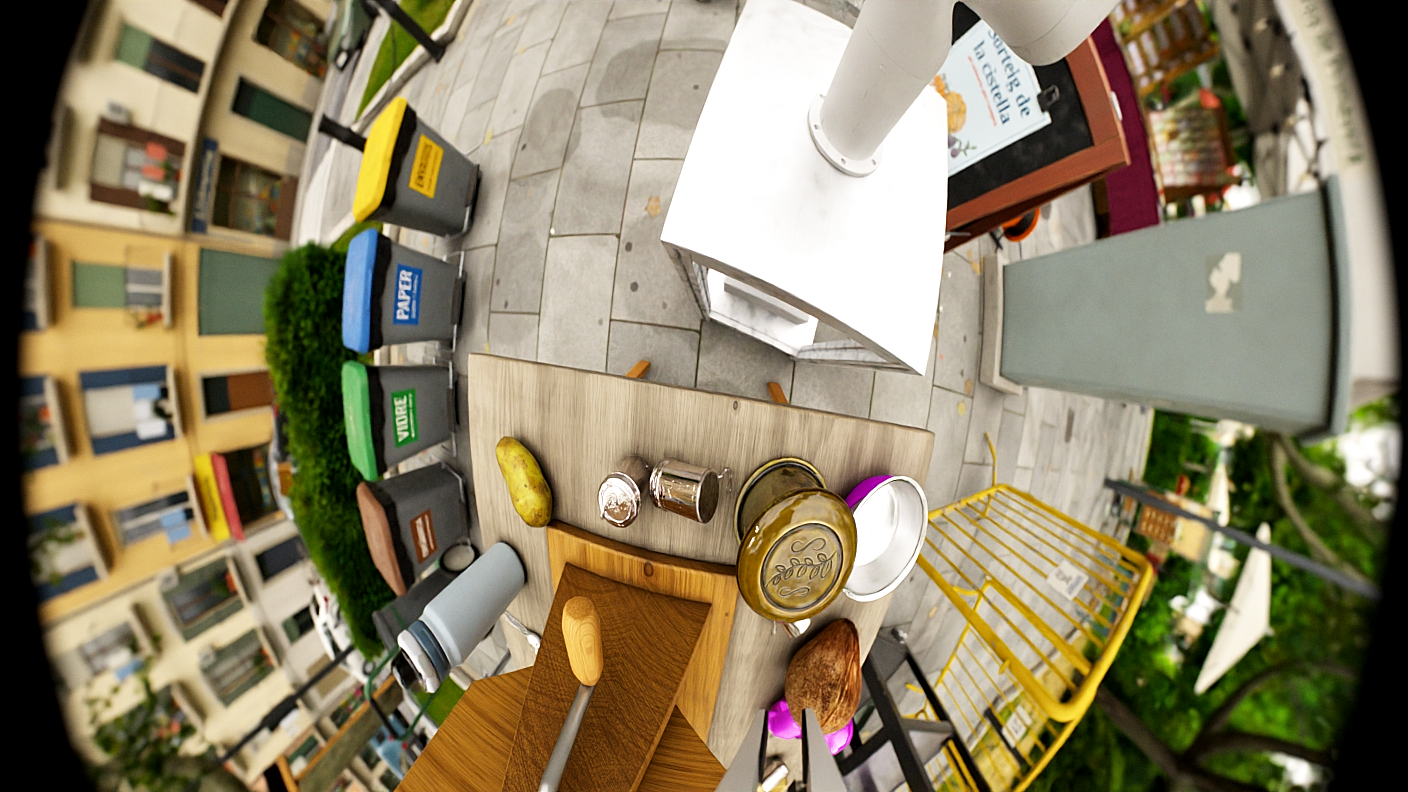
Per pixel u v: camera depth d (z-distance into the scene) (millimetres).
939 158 260
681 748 146
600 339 1031
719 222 296
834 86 205
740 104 276
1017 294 693
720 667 285
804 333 849
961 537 1057
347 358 924
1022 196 275
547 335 1039
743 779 57
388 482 689
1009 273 732
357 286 405
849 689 206
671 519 285
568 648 126
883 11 96
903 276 289
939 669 1185
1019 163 254
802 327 848
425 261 712
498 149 943
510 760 77
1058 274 440
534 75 885
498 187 969
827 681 218
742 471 275
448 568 950
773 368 1014
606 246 990
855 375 1001
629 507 222
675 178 950
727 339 1010
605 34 853
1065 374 438
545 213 981
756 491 259
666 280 997
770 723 298
